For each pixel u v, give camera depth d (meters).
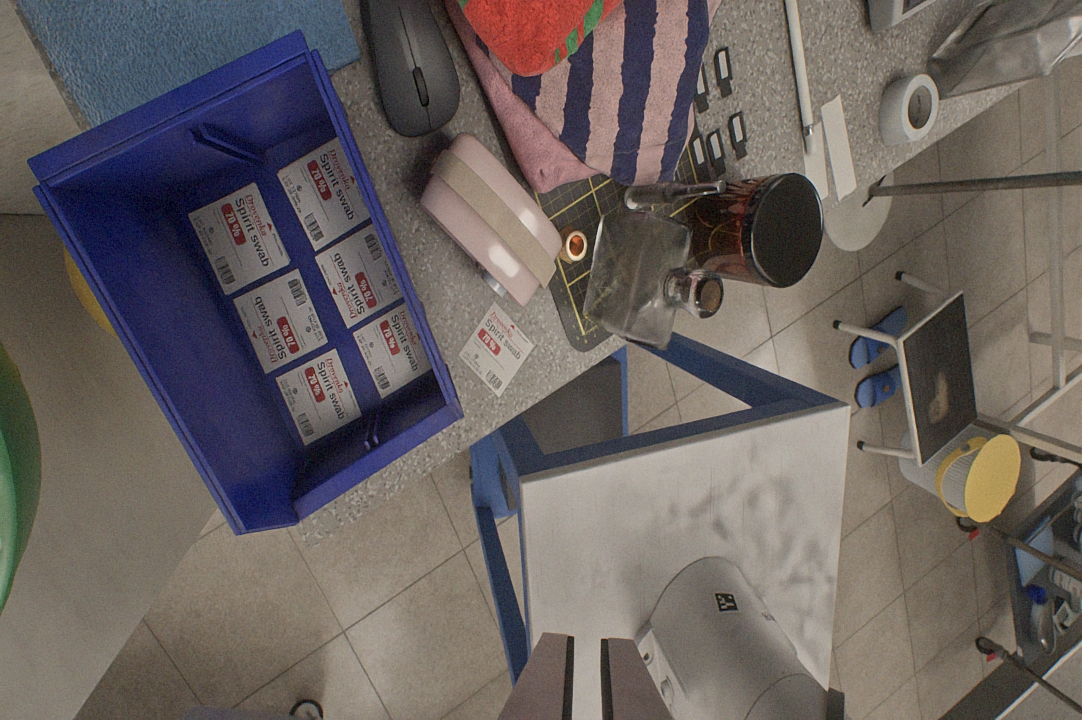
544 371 0.444
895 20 0.444
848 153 0.492
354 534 1.340
